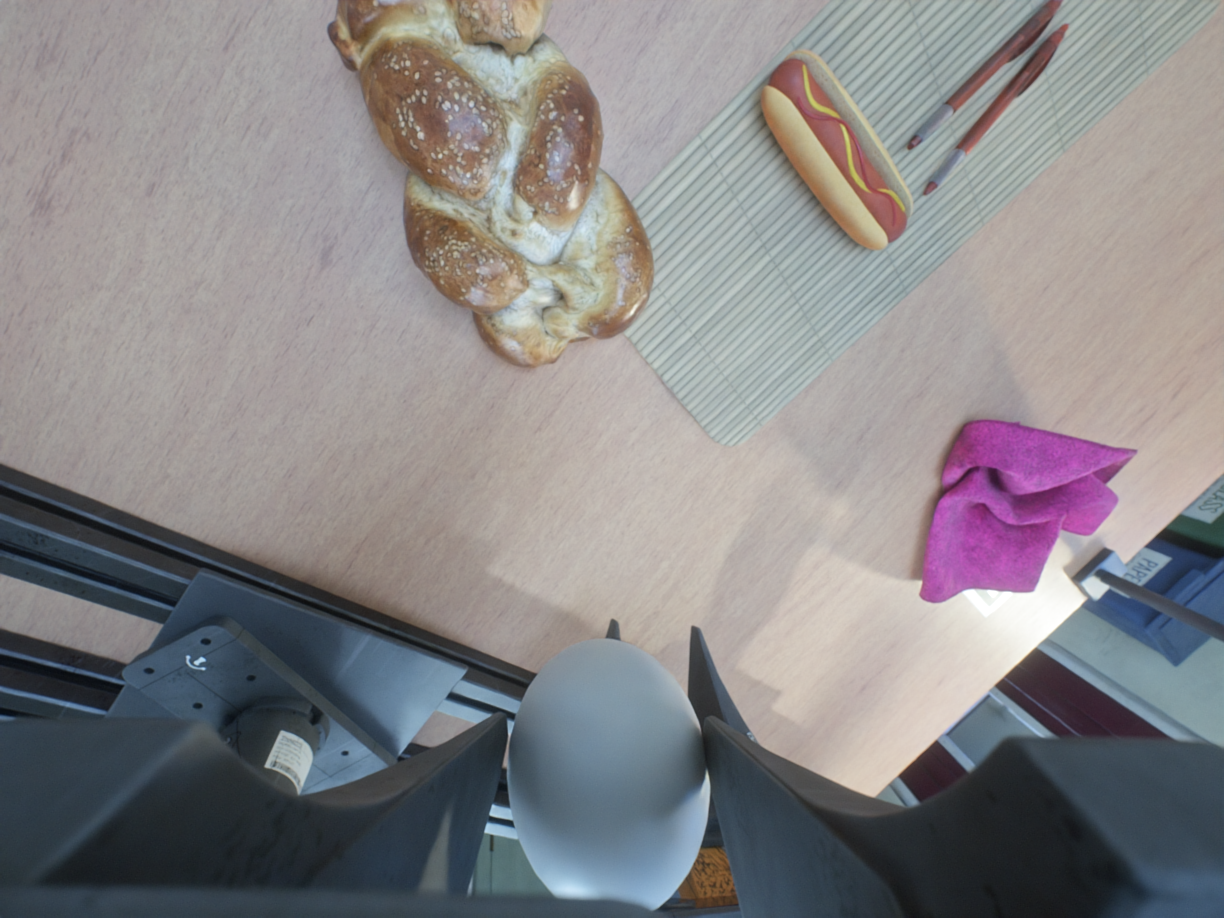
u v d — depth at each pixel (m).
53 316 0.256
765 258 0.336
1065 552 0.571
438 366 0.314
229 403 0.292
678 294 0.331
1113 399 0.488
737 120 0.298
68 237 0.245
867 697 0.586
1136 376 0.483
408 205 0.248
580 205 0.240
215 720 0.312
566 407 0.347
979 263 0.386
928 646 0.576
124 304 0.261
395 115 0.211
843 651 0.539
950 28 0.308
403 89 0.205
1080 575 0.589
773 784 0.083
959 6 0.304
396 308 0.295
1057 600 0.607
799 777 0.084
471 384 0.323
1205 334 0.484
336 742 0.343
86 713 0.305
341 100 0.251
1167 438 0.534
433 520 0.355
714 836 0.240
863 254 0.353
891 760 0.660
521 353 0.289
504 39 0.214
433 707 0.365
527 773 0.120
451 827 0.092
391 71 0.205
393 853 0.069
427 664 0.348
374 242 0.279
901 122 0.323
